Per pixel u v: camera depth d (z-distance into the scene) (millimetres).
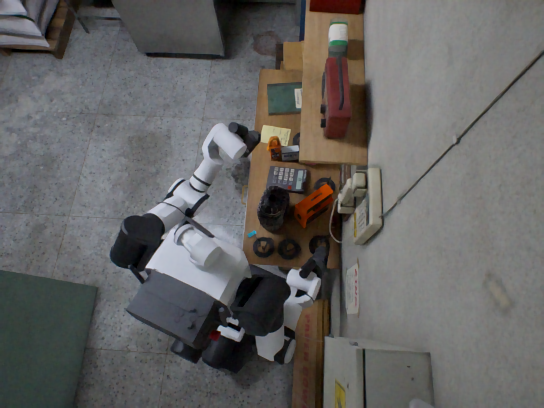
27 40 2821
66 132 2683
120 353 2140
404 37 764
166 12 2399
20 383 1639
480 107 436
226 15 2733
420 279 600
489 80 420
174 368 2104
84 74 2865
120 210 2456
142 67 2875
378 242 894
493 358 383
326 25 1253
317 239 1544
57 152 2626
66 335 1965
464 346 444
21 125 2714
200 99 2753
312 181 1646
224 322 900
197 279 888
